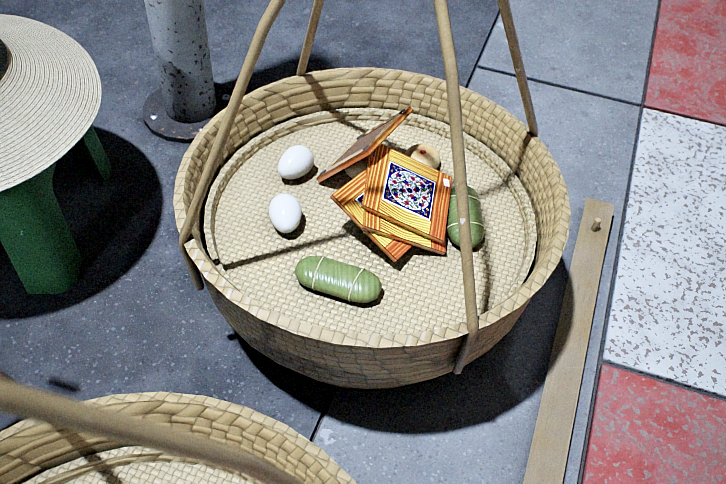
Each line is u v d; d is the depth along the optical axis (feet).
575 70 4.791
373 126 3.592
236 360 3.236
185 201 2.908
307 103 3.538
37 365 3.177
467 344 2.601
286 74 4.629
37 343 3.250
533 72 4.756
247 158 3.392
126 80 4.519
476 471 2.943
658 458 3.014
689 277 3.664
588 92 4.659
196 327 3.342
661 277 3.656
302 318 2.820
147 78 4.541
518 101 4.547
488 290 2.950
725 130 4.447
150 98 4.359
